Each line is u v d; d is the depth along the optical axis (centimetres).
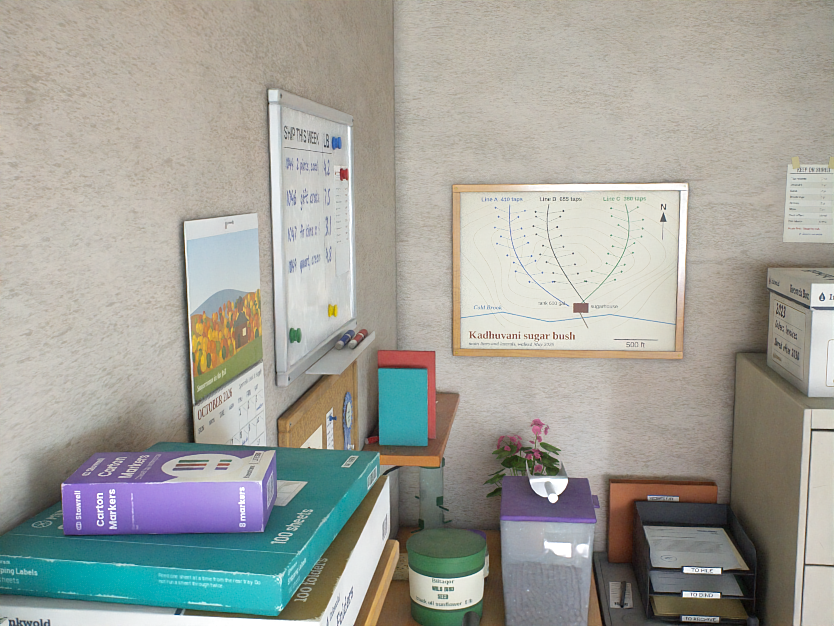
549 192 268.6
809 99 257.5
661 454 276.4
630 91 262.8
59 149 77.3
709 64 259.3
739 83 259.1
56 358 77.1
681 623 234.8
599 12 260.7
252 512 67.9
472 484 284.5
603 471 279.1
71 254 79.5
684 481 270.2
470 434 282.3
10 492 70.4
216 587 61.7
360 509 81.8
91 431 83.4
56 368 77.1
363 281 221.7
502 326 275.7
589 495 230.4
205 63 112.0
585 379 275.8
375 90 236.7
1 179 68.8
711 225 265.4
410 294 278.4
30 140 72.8
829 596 206.8
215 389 113.3
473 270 274.3
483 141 269.5
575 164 267.4
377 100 240.0
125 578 62.8
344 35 196.3
